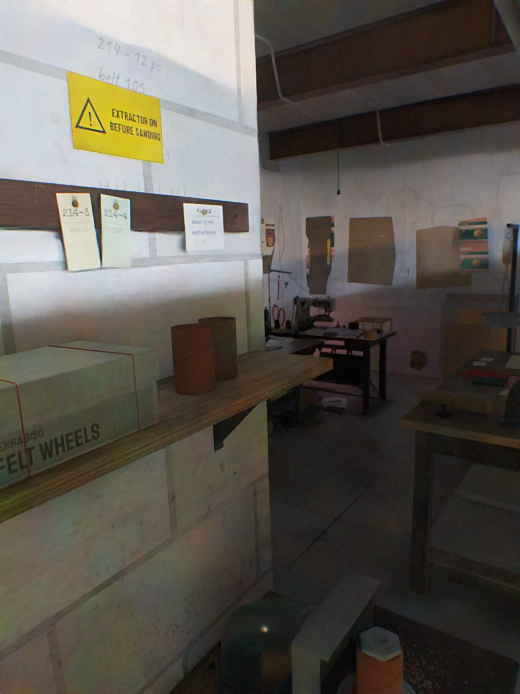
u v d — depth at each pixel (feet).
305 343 14.251
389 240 19.400
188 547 2.682
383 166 19.020
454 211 17.804
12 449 1.289
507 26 7.084
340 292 21.099
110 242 2.016
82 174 1.945
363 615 2.204
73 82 1.864
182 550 2.643
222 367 2.287
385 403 16.321
